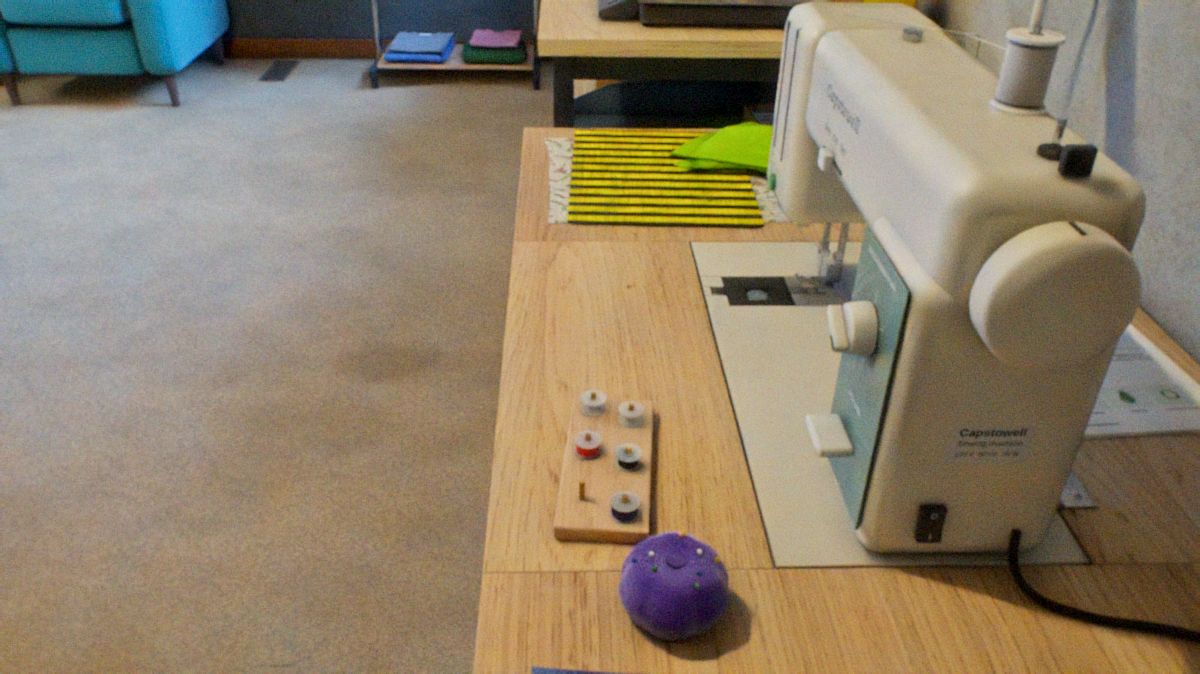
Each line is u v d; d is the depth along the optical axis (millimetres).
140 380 2067
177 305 2343
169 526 1687
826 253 893
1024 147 524
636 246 1005
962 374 538
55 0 3311
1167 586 607
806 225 934
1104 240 464
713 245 1011
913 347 532
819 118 738
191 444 1884
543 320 872
